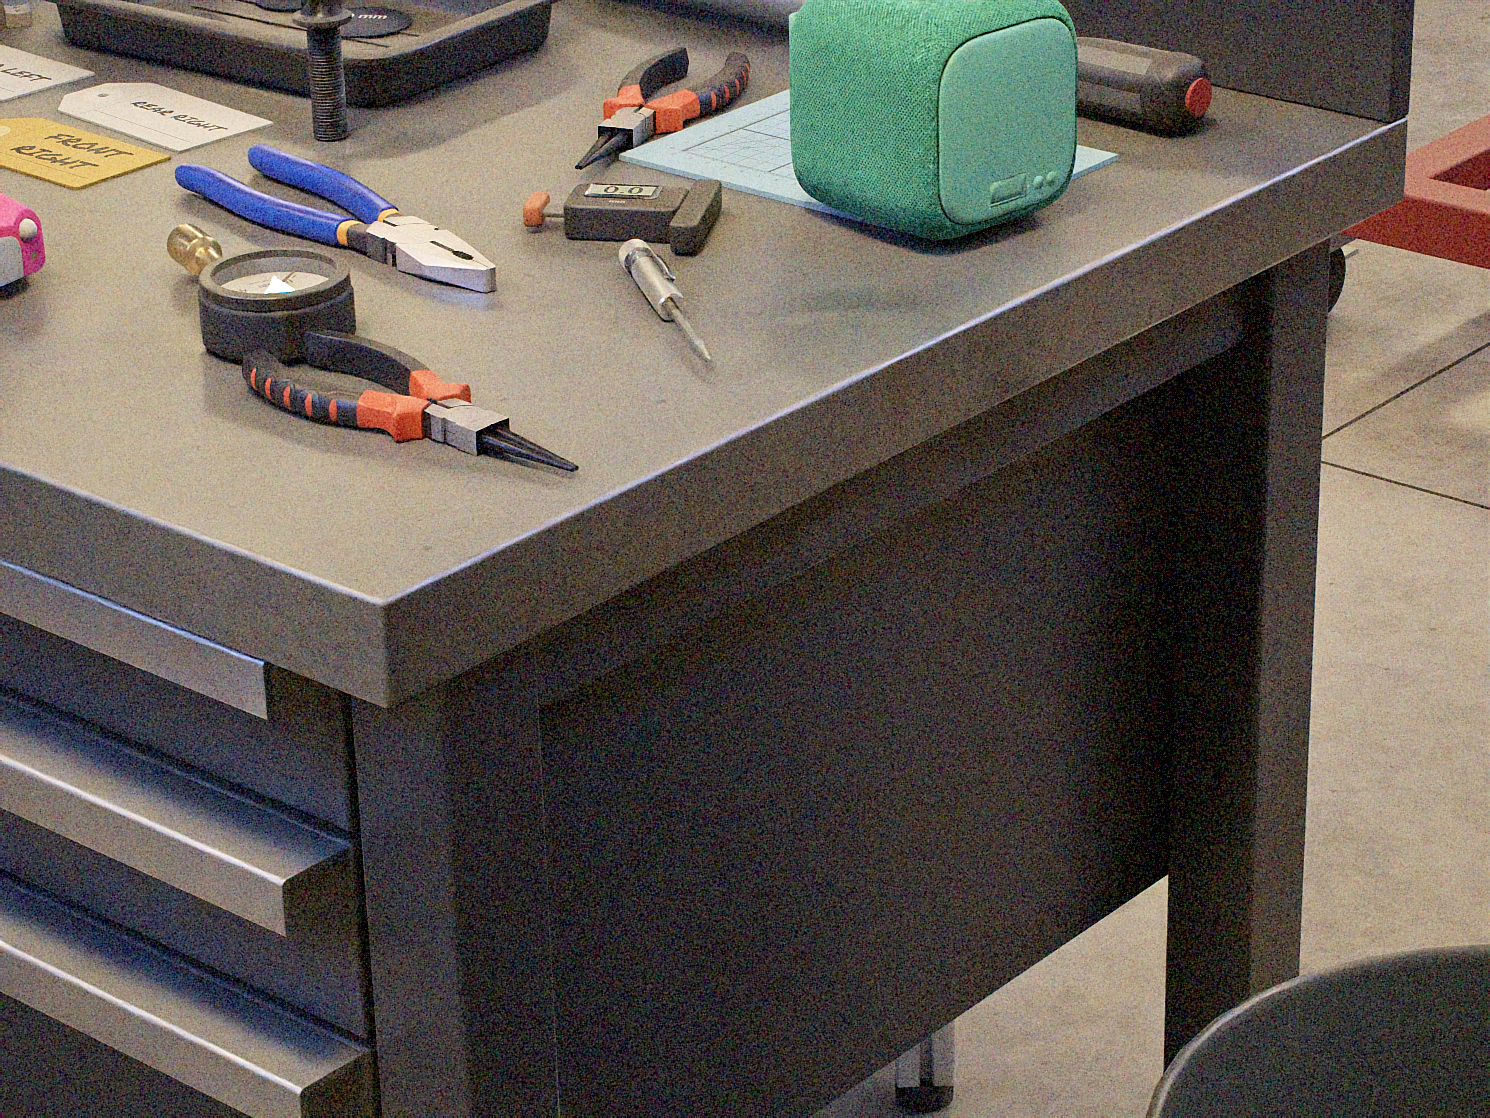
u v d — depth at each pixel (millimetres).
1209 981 1879
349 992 1440
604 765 1510
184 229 1565
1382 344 3864
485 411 1400
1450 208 3772
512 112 1765
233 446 1403
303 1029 1463
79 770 1471
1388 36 1701
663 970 1575
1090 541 1746
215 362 1482
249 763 1433
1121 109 1713
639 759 1526
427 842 1377
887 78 1545
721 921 1598
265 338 1470
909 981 1723
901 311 1514
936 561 1654
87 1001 1500
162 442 1409
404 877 1393
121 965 1511
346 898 1421
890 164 1559
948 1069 2567
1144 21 1787
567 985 1528
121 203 1660
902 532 1628
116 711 1480
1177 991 1896
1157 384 1677
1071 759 1782
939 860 1717
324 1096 1474
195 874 1421
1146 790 1843
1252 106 1745
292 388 1423
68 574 1391
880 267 1562
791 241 1593
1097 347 1576
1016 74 1560
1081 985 2730
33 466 1391
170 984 1497
